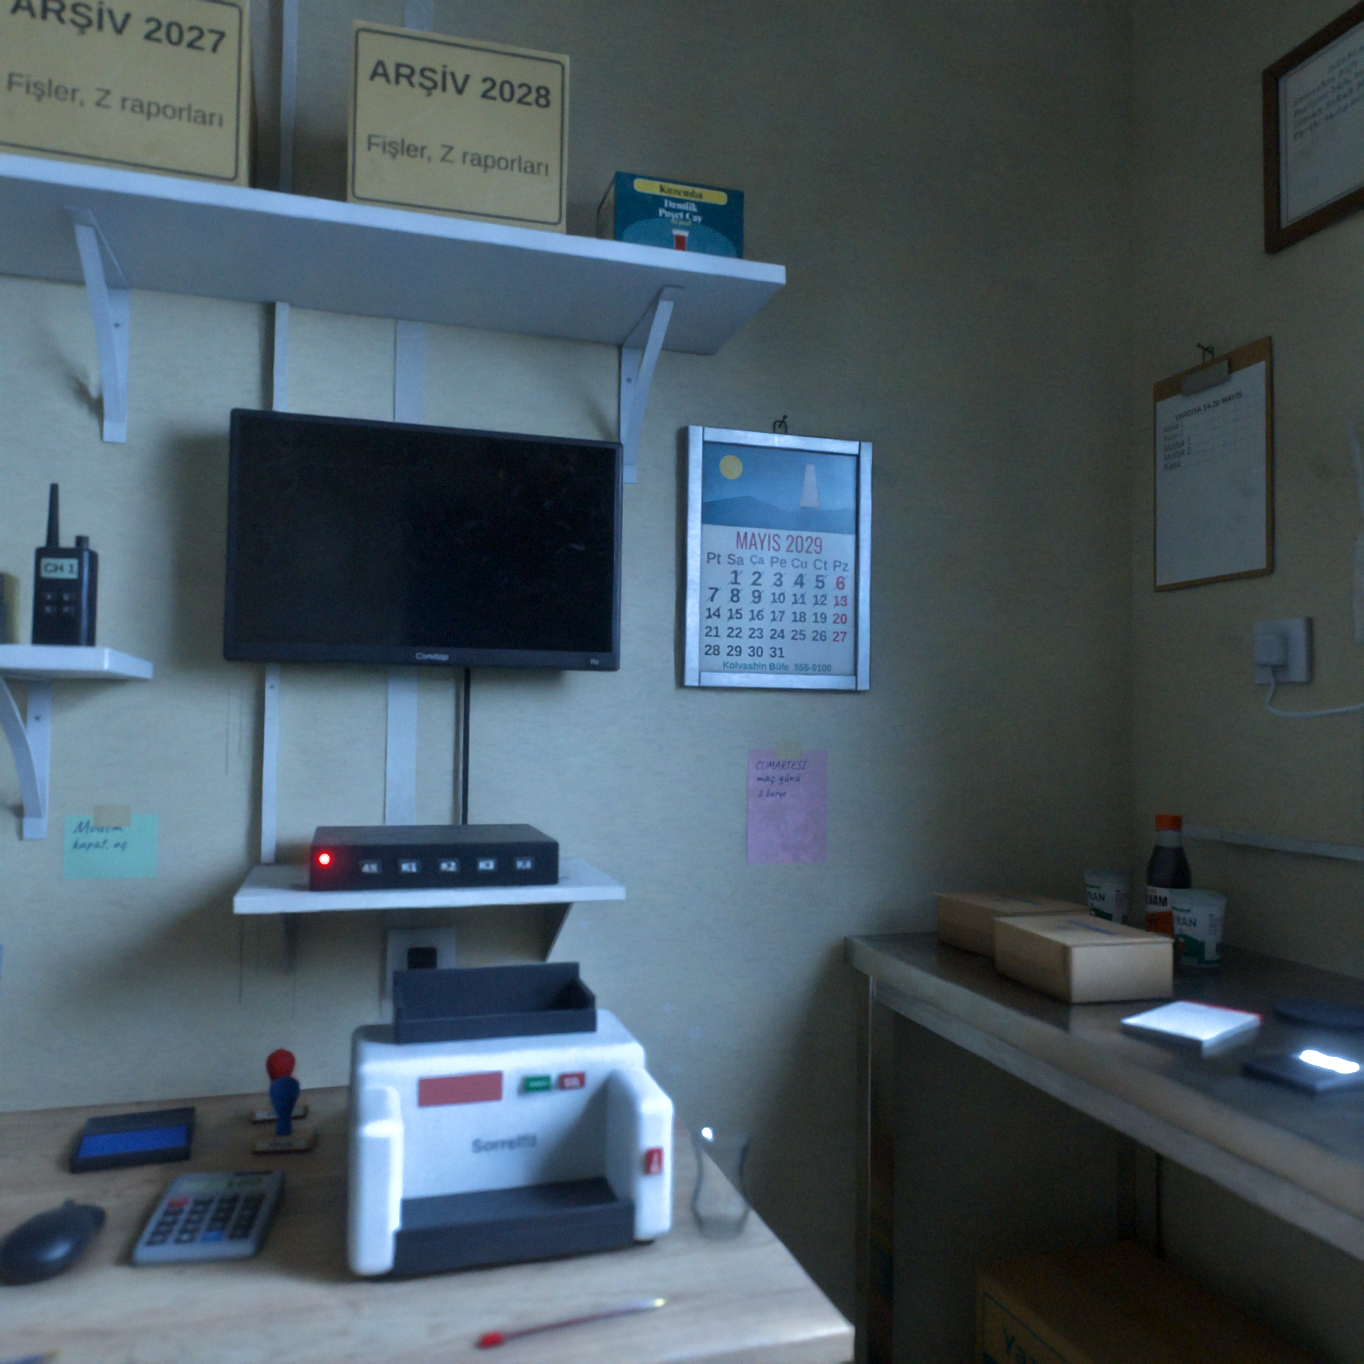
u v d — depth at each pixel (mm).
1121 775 1729
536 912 1456
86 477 1316
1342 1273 1352
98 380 1322
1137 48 1763
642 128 1530
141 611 1329
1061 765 1698
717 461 1537
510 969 1153
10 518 1291
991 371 1682
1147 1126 997
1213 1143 891
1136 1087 979
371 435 1328
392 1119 903
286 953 1304
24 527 1295
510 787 1451
